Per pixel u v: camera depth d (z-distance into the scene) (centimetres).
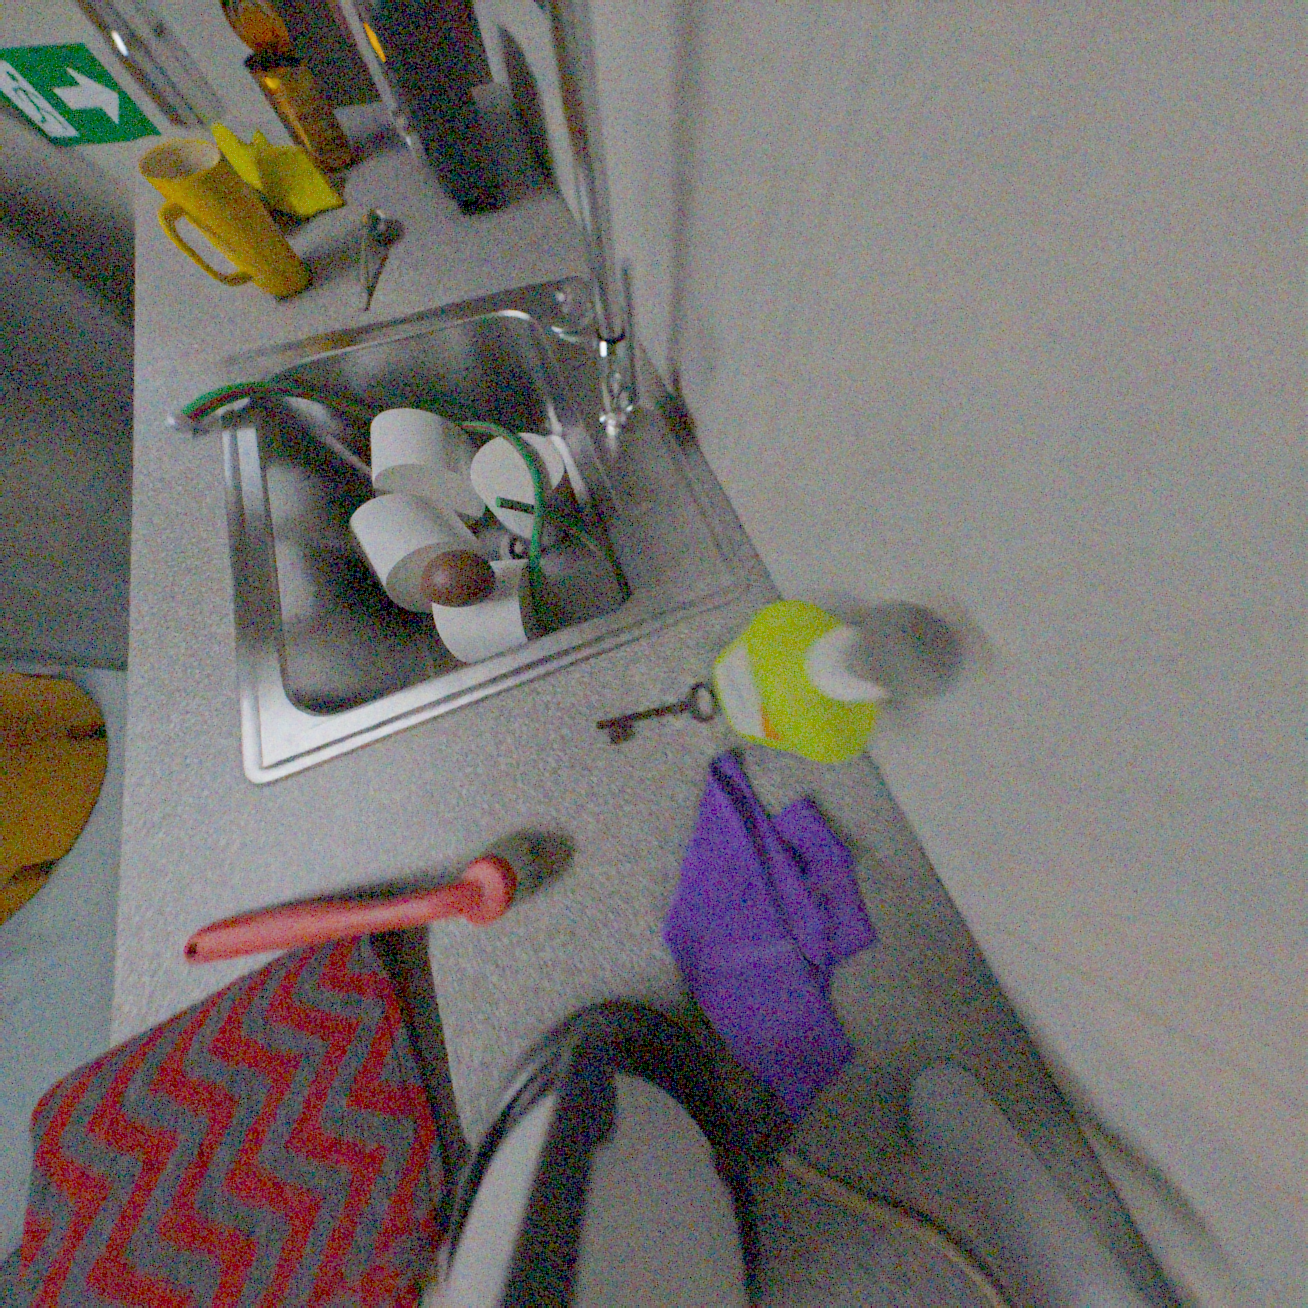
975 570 14.4
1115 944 15.0
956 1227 20.0
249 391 36.0
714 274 23.4
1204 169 7.3
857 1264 19.5
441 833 25.3
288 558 32.8
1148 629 10.4
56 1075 88.1
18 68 67.9
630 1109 17.7
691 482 34.2
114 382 84.2
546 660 28.8
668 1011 22.5
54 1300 17.7
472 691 27.9
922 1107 20.6
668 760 26.9
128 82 71.5
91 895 98.9
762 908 21.6
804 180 15.2
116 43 12.9
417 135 40.3
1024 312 10.4
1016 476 12.0
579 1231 10.4
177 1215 18.5
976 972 23.4
